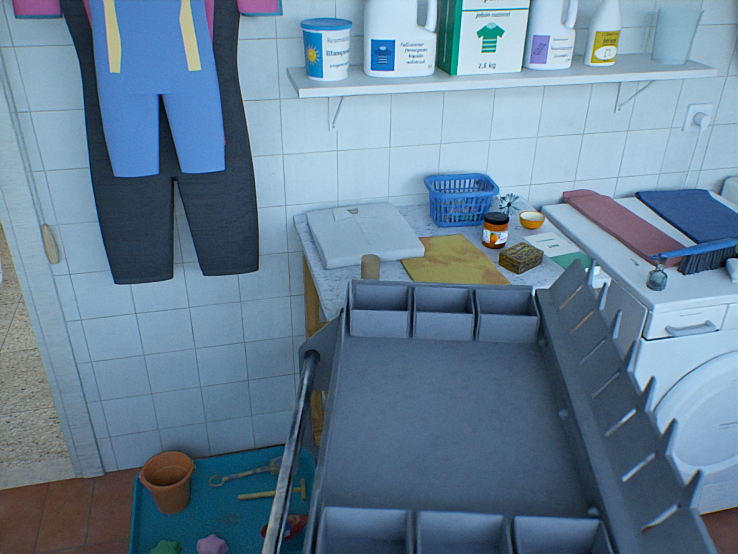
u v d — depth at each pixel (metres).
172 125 1.379
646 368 1.645
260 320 2.041
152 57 1.295
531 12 1.639
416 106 1.818
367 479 0.912
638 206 2.024
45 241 1.707
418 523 0.780
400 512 0.796
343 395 1.063
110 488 2.135
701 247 1.643
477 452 0.959
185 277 1.909
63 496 2.104
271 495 2.100
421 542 0.821
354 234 1.715
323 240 1.686
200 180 1.532
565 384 1.010
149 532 1.987
